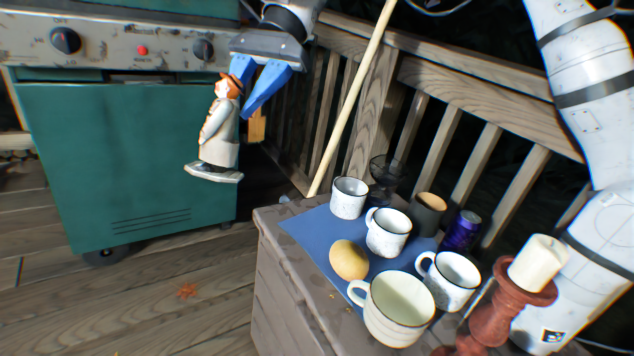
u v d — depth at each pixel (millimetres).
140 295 1082
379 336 489
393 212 712
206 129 371
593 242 435
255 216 738
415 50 829
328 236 710
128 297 1068
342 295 579
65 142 861
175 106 962
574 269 460
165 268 1194
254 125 1152
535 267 344
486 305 413
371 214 740
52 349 894
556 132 626
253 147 2159
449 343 534
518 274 361
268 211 749
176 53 853
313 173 1575
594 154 464
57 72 786
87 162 917
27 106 777
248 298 1147
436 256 598
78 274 1108
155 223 1147
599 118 424
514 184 747
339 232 728
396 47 883
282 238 679
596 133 440
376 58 983
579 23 415
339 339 504
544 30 455
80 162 907
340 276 615
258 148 2160
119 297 1062
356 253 584
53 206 1362
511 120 695
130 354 919
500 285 388
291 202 796
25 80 822
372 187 932
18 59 697
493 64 666
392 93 983
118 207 1040
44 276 1078
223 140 387
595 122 430
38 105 787
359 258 580
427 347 520
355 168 1162
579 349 570
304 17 425
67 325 956
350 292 539
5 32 664
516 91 678
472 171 834
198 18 888
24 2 695
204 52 853
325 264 635
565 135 614
